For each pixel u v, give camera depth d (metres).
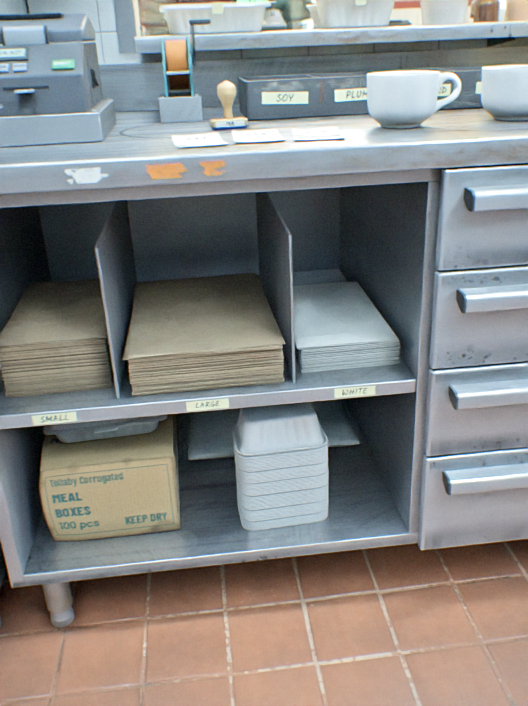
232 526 1.362
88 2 1.491
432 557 1.515
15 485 1.255
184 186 1.011
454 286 1.094
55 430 1.311
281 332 1.310
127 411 1.153
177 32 1.425
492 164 1.022
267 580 1.471
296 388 1.179
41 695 1.232
